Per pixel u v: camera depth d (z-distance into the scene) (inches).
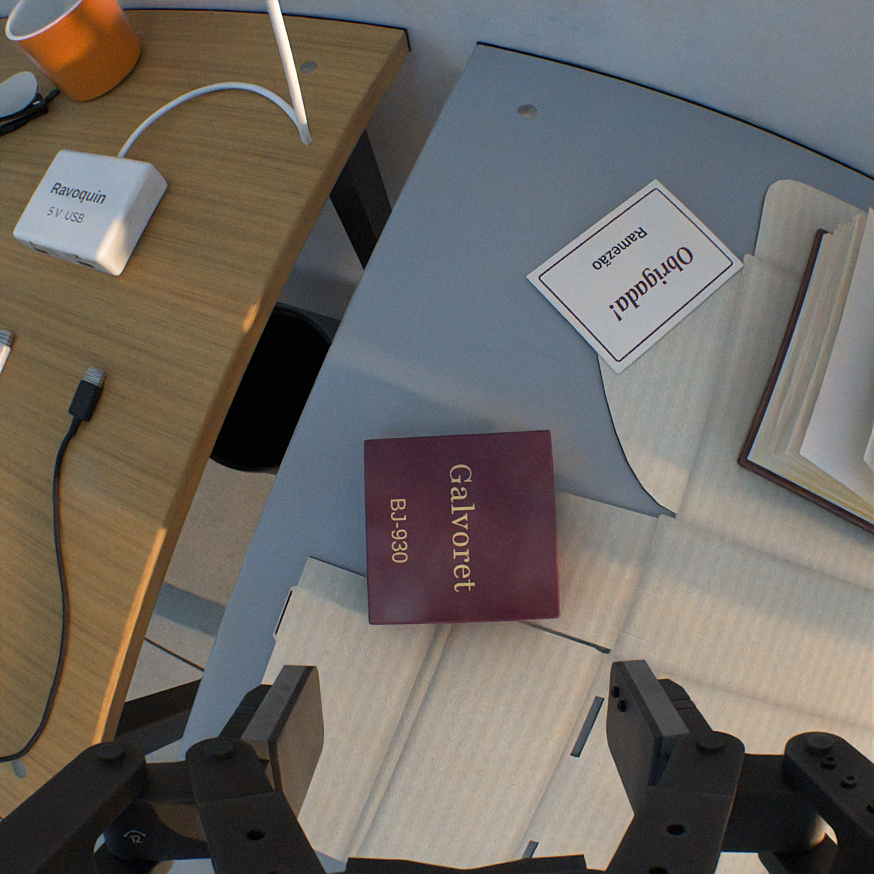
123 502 13.62
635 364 13.13
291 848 2.69
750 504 12.39
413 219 14.29
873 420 10.92
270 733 4.25
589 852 11.30
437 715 12.14
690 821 2.77
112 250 13.87
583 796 11.57
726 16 11.38
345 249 33.82
